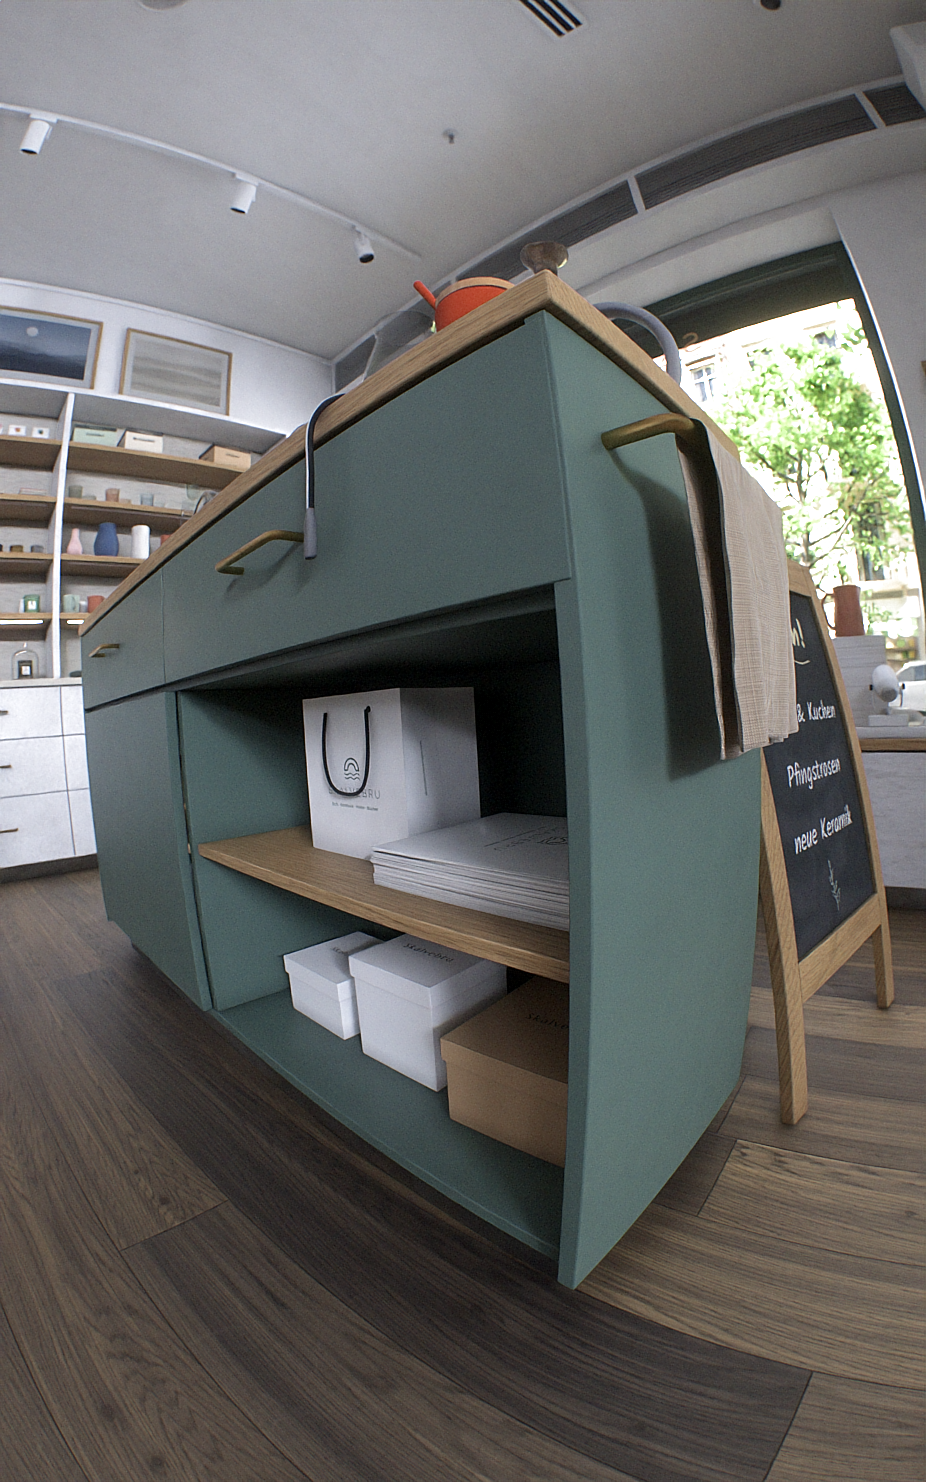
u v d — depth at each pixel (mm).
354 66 1326
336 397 511
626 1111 406
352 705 763
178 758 908
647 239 2067
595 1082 366
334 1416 290
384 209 2227
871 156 1211
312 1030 863
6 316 2116
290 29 1097
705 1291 394
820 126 1347
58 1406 237
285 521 582
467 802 773
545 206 2219
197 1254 480
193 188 1877
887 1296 306
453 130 1715
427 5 1041
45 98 1092
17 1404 221
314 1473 228
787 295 2226
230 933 945
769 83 1199
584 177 1989
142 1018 1057
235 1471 218
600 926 362
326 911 1085
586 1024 361
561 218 2304
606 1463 226
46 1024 986
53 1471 166
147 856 1049
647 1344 346
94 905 1826
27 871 2161
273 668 672
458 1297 437
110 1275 422
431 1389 323
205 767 923
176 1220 530
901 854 1234
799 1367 269
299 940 1041
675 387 469
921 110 930
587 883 356
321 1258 493
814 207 1572
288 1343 372
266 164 1820
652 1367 318
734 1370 290
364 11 1053
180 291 2637
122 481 2714
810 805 779
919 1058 669
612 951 374
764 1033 867
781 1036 644
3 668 2339
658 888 423
